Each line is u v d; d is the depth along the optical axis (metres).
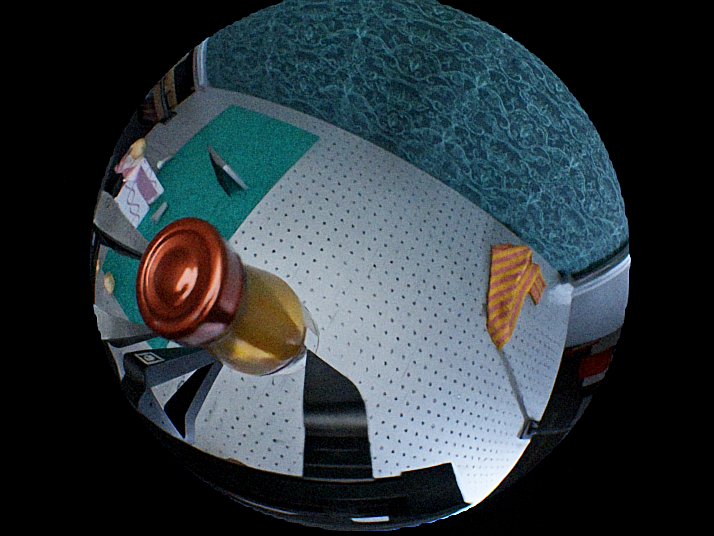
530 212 0.501
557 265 0.569
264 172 0.500
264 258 0.443
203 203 0.449
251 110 0.565
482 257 0.538
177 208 0.433
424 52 0.319
